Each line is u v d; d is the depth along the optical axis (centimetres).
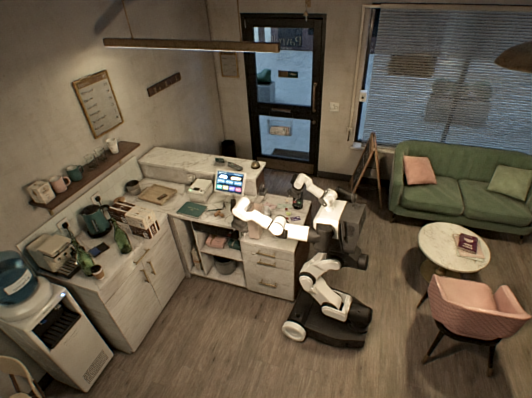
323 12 329.5
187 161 285.2
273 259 251.2
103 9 229.0
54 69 200.6
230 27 367.7
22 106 185.0
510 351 241.2
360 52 341.2
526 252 324.5
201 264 303.9
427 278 301.0
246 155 469.9
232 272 301.7
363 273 309.8
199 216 251.1
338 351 247.0
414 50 328.9
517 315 186.1
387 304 280.4
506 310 212.0
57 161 212.7
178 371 237.2
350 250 197.0
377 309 276.6
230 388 226.6
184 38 330.8
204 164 280.0
